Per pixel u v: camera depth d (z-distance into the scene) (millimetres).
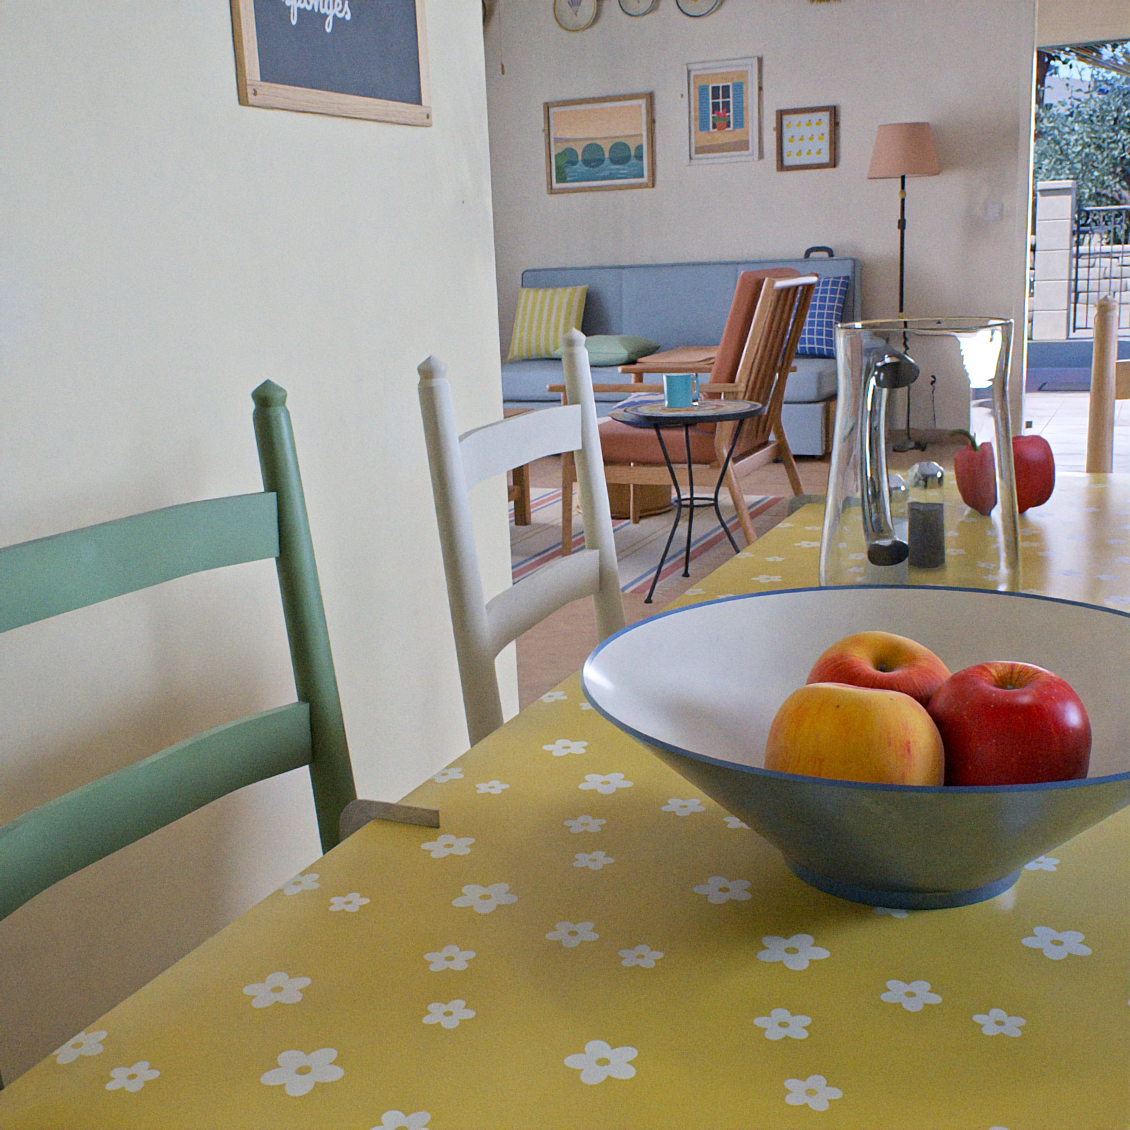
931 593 685
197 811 1674
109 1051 464
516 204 7548
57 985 1475
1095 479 1433
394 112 1970
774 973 495
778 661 665
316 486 1868
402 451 2069
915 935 518
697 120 7019
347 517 1942
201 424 1641
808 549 1169
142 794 898
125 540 889
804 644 674
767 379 4415
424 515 2140
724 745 613
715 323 7022
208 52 1617
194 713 1659
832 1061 441
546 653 3494
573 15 7164
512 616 1315
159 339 1566
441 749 2232
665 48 7014
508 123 7460
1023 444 1251
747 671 656
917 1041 450
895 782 511
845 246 6864
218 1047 464
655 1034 460
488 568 2350
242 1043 466
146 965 1604
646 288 7150
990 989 478
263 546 990
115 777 879
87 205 1453
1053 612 651
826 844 504
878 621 682
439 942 528
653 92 7091
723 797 510
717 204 7084
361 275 1941
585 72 7217
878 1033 455
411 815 638
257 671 1769
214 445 1666
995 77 6406
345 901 565
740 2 6809
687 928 530
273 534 996
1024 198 6460
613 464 5117
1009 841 482
